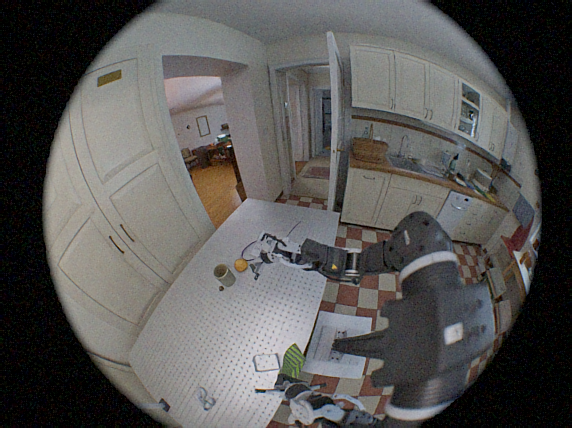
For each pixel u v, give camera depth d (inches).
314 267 15.63
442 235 5.33
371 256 10.77
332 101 30.80
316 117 136.47
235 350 14.26
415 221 6.99
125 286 13.73
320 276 24.37
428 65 17.98
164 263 24.93
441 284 3.63
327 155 164.45
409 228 7.31
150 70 9.94
